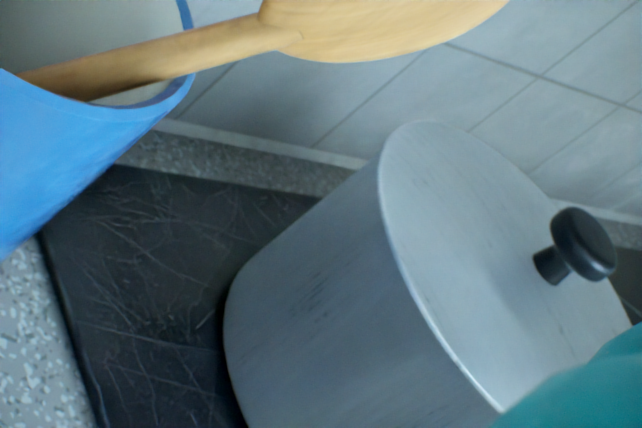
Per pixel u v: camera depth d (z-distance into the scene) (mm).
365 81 632
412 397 462
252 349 506
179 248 542
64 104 297
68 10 388
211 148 615
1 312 457
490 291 473
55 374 458
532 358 469
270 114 625
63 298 476
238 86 591
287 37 325
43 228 489
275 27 324
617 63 723
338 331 476
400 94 658
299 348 488
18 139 302
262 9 322
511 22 636
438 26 324
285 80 602
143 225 533
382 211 470
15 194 321
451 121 708
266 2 320
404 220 471
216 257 557
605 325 527
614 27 683
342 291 478
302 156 669
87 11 385
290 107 626
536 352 472
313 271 493
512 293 482
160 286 518
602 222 927
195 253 548
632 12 676
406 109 675
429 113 689
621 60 722
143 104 321
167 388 487
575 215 497
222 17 539
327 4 316
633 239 952
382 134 689
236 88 592
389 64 626
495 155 567
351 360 472
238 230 580
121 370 474
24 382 446
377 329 465
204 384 503
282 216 614
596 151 826
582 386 66
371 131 681
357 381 472
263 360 500
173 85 336
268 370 497
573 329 501
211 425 492
